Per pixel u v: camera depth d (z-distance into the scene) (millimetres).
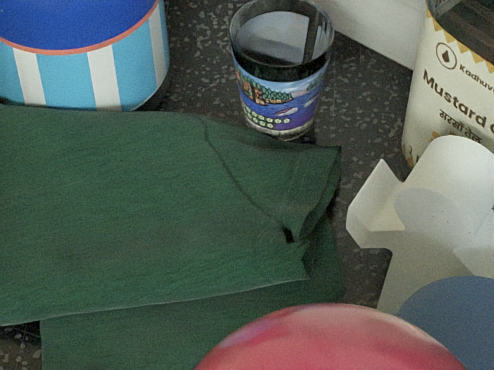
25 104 520
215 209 482
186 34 579
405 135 454
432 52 403
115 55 497
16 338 466
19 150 498
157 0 505
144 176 491
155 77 531
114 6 476
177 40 576
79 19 472
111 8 475
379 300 444
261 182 492
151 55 518
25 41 483
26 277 462
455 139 389
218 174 492
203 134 503
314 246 477
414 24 535
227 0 595
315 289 464
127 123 500
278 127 520
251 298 461
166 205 484
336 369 232
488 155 386
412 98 435
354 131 536
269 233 465
